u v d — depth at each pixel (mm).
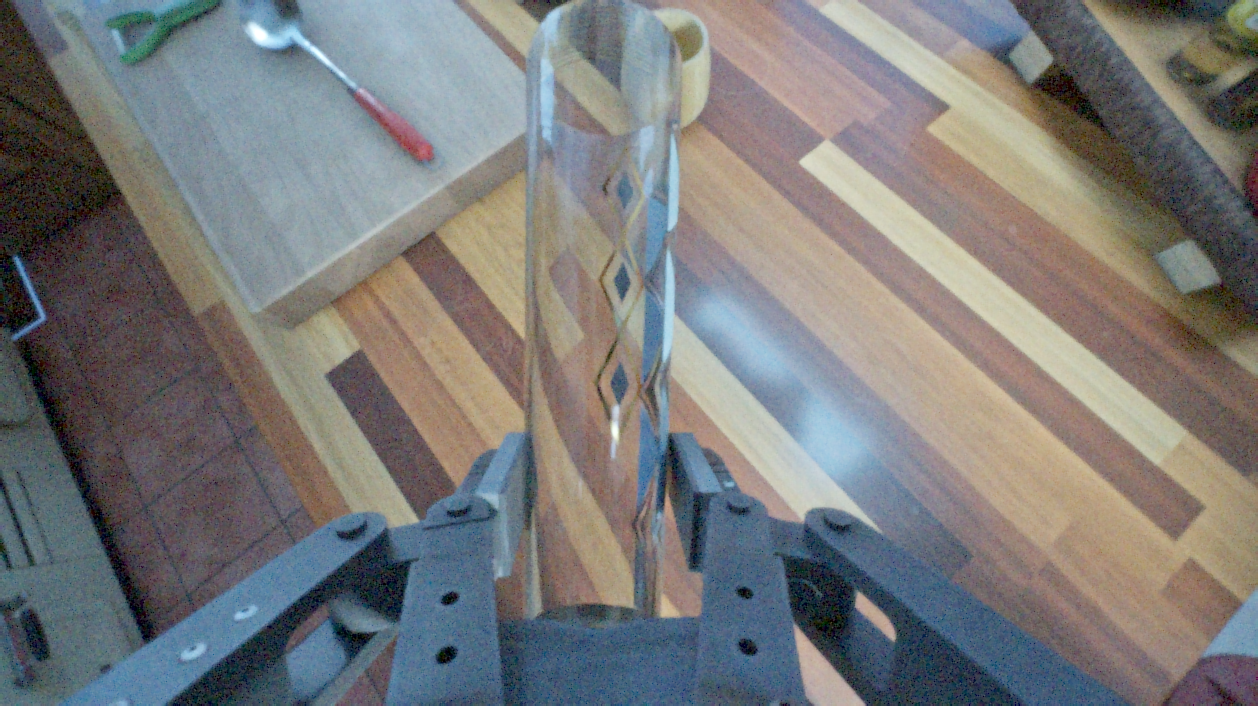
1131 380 371
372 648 81
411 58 450
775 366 390
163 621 1210
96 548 1197
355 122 431
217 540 1261
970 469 358
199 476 1314
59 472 1249
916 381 380
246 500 1288
